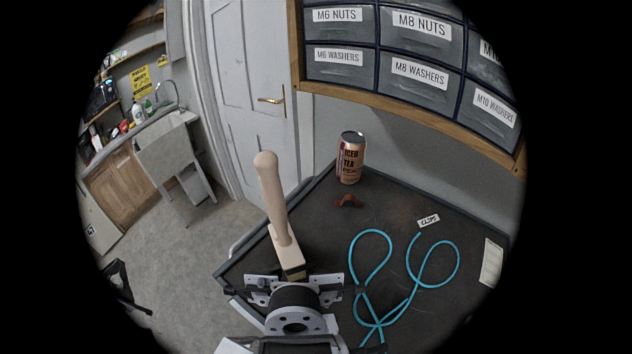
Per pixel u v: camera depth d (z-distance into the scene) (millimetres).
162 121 1303
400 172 465
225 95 987
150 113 1242
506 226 234
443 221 329
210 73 935
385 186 439
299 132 628
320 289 184
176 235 1304
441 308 174
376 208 389
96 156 835
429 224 332
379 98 216
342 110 484
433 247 280
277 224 212
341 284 187
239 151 1248
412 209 373
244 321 806
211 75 945
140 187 1331
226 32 677
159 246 1182
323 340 74
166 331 572
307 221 377
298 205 411
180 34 737
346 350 66
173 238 1275
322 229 359
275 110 796
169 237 1276
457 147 310
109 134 1030
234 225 1430
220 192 1732
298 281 275
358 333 185
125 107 1217
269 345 71
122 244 1080
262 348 72
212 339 647
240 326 772
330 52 226
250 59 703
